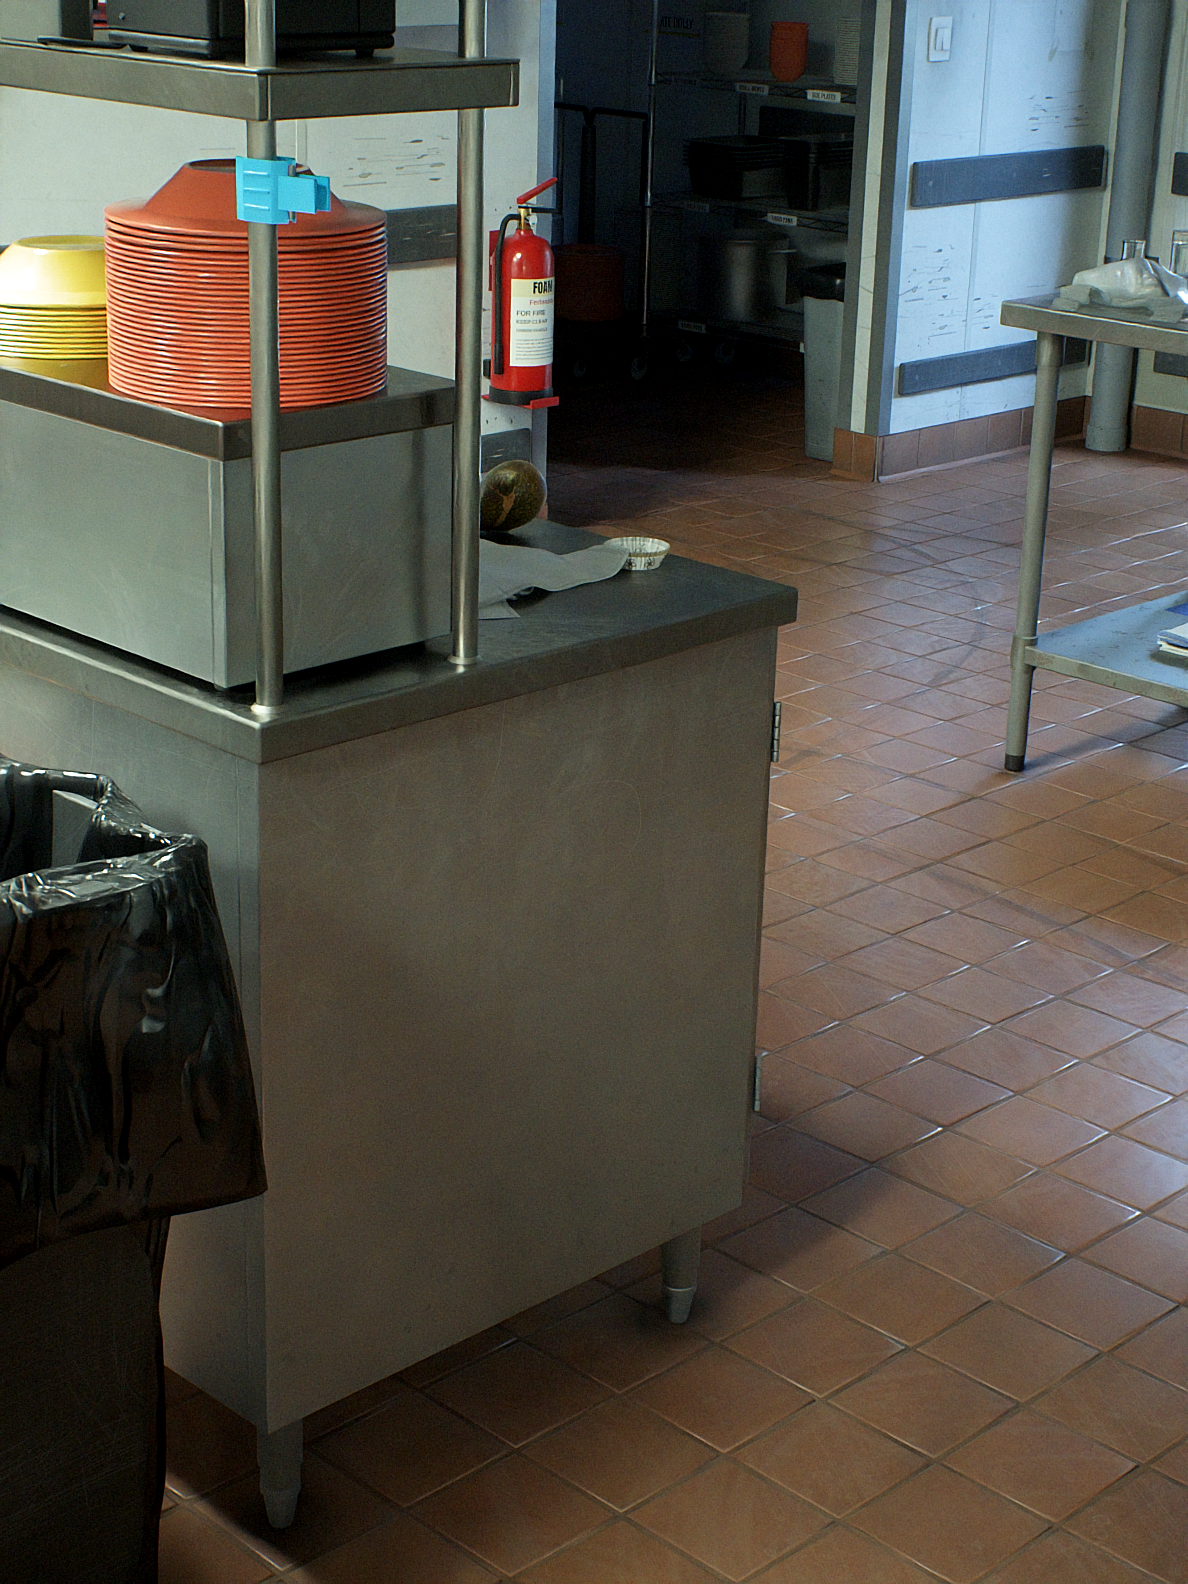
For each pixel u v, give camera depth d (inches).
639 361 339.01
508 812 103.34
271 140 87.07
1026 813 190.76
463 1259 108.41
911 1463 112.59
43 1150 87.03
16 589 103.04
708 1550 106.42
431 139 233.62
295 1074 98.77
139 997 86.29
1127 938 168.70
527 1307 112.19
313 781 95.56
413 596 99.84
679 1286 121.64
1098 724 211.00
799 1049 151.62
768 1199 134.45
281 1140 99.15
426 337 239.26
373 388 96.52
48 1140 87.13
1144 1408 117.14
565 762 104.95
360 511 96.84
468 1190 107.51
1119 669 190.42
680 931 112.95
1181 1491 111.18
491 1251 109.54
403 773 98.70
